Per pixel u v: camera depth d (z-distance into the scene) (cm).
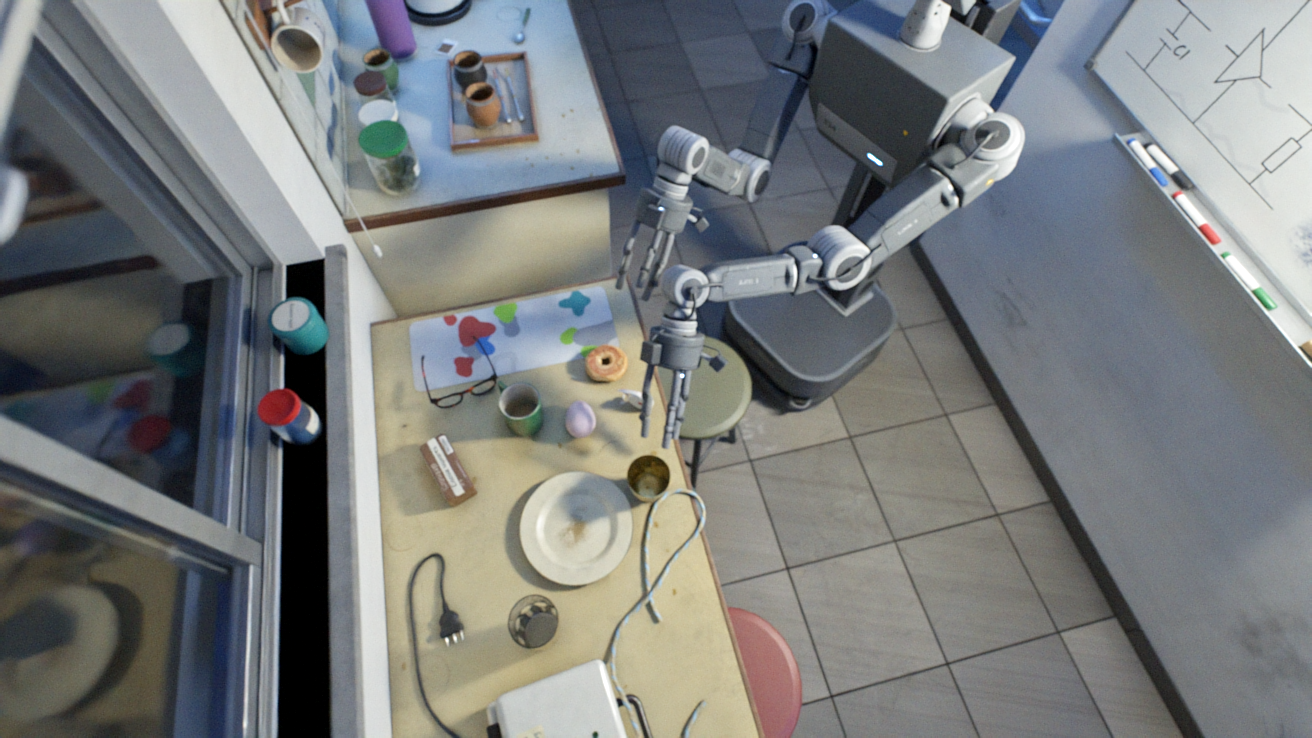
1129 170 156.1
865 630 185.8
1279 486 137.2
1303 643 138.9
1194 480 155.9
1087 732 173.8
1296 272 125.3
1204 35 132.8
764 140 143.2
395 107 145.6
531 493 128.3
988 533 199.3
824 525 200.3
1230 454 146.1
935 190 119.4
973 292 221.1
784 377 201.4
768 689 136.9
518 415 135.8
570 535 123.9
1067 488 196.9
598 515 125.8
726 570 193.6
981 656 182.6
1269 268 129.2
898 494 205.1
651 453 132.5
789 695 136.3
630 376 141.0
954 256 227.1
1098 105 160.7
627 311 149.1
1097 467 184.0
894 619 187.2
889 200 123.0
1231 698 157.9
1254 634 149.1
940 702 177.0
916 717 175.3
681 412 125.9
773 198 264.9
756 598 189.9
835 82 133.3
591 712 102.3
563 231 162.8
